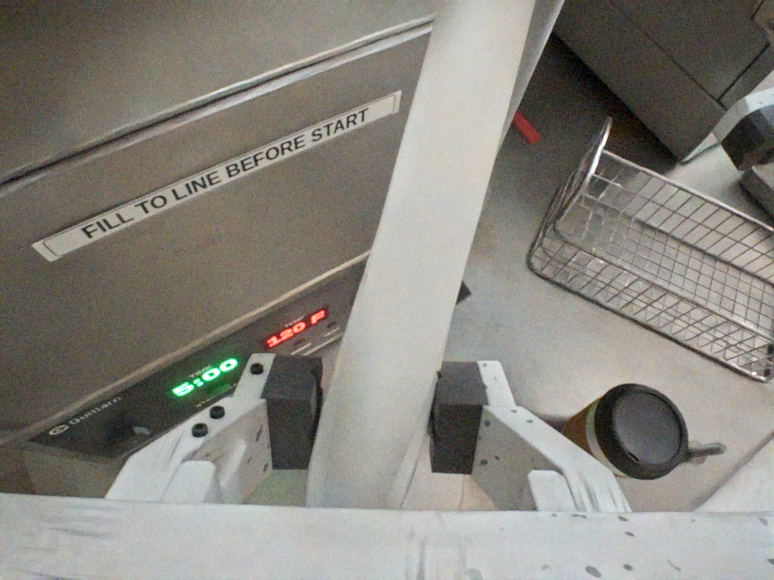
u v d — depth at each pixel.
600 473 0.076
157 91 0.148
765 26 0.168
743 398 0.461
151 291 0.214
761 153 0.138
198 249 0.208
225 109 0.154
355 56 0.166
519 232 0.511
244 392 0.092
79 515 0.056
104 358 0.238
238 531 0.055
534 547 0.055
